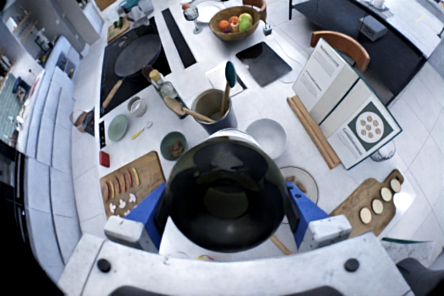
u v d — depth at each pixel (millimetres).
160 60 951
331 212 486
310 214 79
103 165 616
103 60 1088
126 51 955
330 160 555
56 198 1060
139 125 751
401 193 461
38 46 1793
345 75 494
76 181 1526
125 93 863
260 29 979
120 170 622
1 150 478
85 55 3014
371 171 533
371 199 469
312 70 612
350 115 498
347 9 2170
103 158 629
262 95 753
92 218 1286
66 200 1205
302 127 661
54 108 1632
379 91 1699
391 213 423
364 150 469
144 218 70
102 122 785
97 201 1398
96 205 1373
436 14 1286
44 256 421
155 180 593
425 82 1660
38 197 794
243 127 690
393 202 441
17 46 937
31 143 994
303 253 51
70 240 900
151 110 785
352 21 2013
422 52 894
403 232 935
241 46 921
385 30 1768
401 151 1331
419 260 319
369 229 417
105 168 653
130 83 897
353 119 490
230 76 508
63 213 1045
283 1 2773
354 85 482
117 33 1229
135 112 726
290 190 103
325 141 599
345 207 476
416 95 1595
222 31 972
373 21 1783
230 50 915
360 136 476
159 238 77
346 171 553
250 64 837
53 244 637
